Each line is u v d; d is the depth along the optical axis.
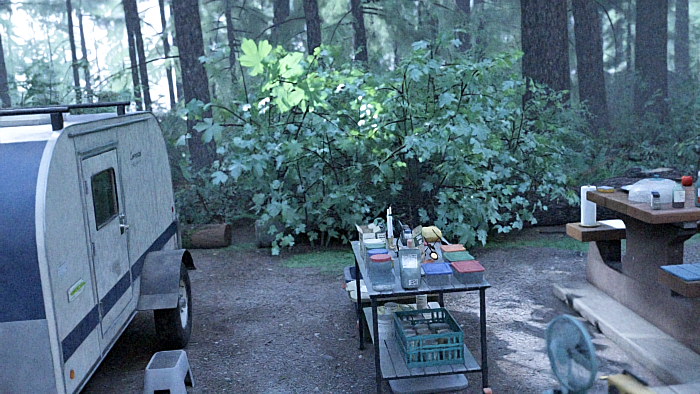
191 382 4.173
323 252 7.348
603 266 5.117
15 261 2.898
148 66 27.355
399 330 3.677
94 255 3.513
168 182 5.583
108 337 3.687
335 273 6.478
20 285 2.915
